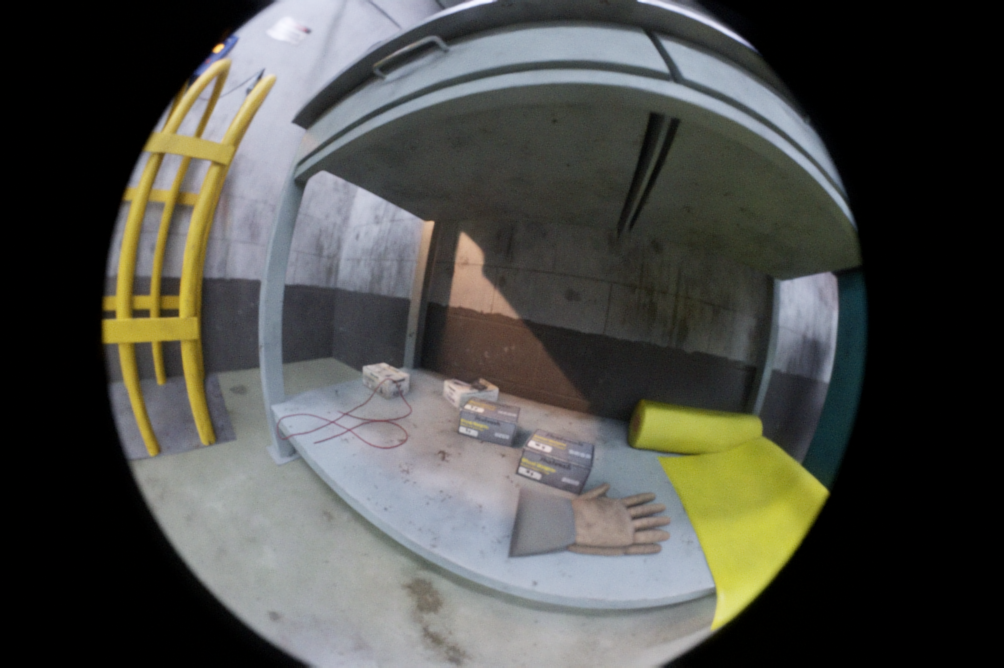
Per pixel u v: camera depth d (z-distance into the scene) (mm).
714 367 533
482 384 714
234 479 228
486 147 315
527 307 794
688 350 579
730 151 121
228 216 510
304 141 315
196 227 200
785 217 124
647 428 429
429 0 603
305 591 105
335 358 1239
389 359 1046
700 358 559
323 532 251
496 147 311
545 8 89
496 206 565
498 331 836
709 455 349
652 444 424
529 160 334
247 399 533
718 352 527
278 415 350
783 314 371
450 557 185
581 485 318
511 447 465
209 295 507
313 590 116
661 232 451
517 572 169
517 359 811
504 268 823
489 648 93
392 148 325
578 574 157
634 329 657
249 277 698
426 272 868
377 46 162
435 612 159
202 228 219
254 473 287
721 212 252
